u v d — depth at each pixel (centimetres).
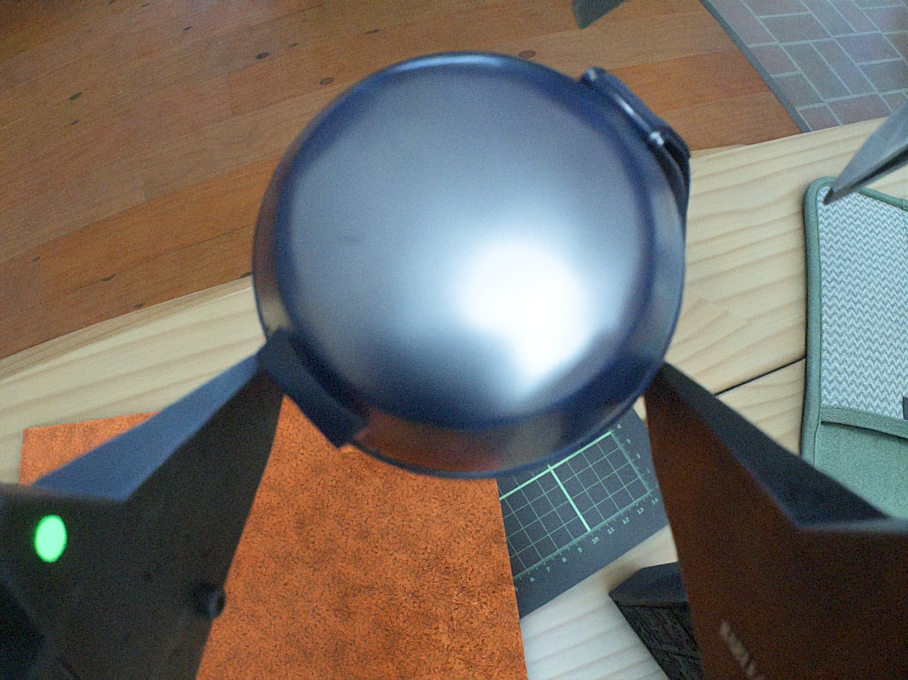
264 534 33.3
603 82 10.6
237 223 130.3
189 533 9.1
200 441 9.3
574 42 149.7
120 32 156.9
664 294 9.9
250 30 153.5
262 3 157.9
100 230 130.7
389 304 9.1
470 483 34.1
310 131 9.4
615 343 9.2
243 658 30.7
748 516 8.5
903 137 11.4
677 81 145.1
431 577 32.2
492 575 32.3
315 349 9.1
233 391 10.3
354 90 9.5
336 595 32.0
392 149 9.3
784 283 39.3
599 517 33.7
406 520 33.4
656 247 9.4
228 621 31.4
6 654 5.4
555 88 9.5
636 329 9.3
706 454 9.8
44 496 6.0
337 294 9.1
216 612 9.5
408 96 9.4
